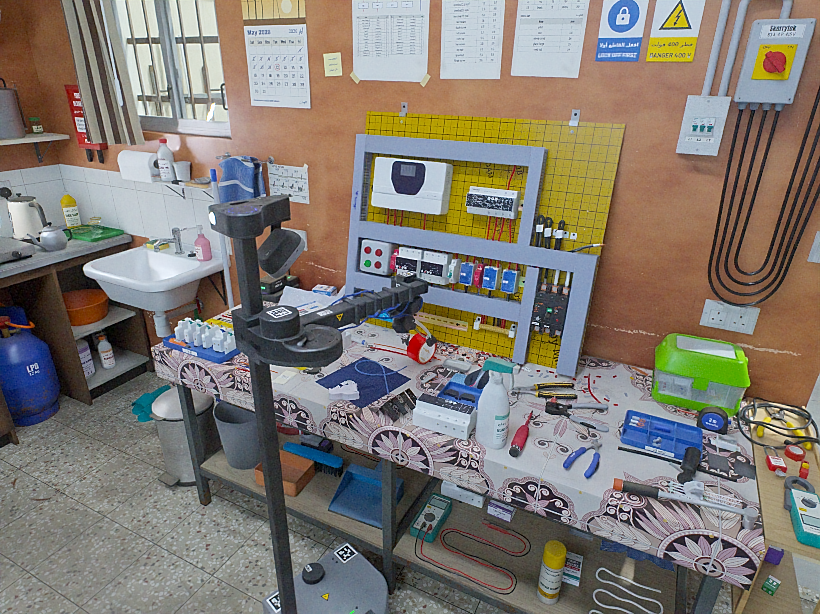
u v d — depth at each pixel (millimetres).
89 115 2414
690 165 1538
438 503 1908
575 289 1657
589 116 1612
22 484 2312
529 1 1573
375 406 1579
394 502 1690
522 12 1592
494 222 1795
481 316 1859
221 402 2128
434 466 1467
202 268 2426
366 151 1895
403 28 1773
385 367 1788
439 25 1717
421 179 1803
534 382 1716
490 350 1887
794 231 1449
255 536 2073
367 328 2061
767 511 1220
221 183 2249
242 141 2265
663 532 1212
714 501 1243
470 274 1815
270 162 2229
